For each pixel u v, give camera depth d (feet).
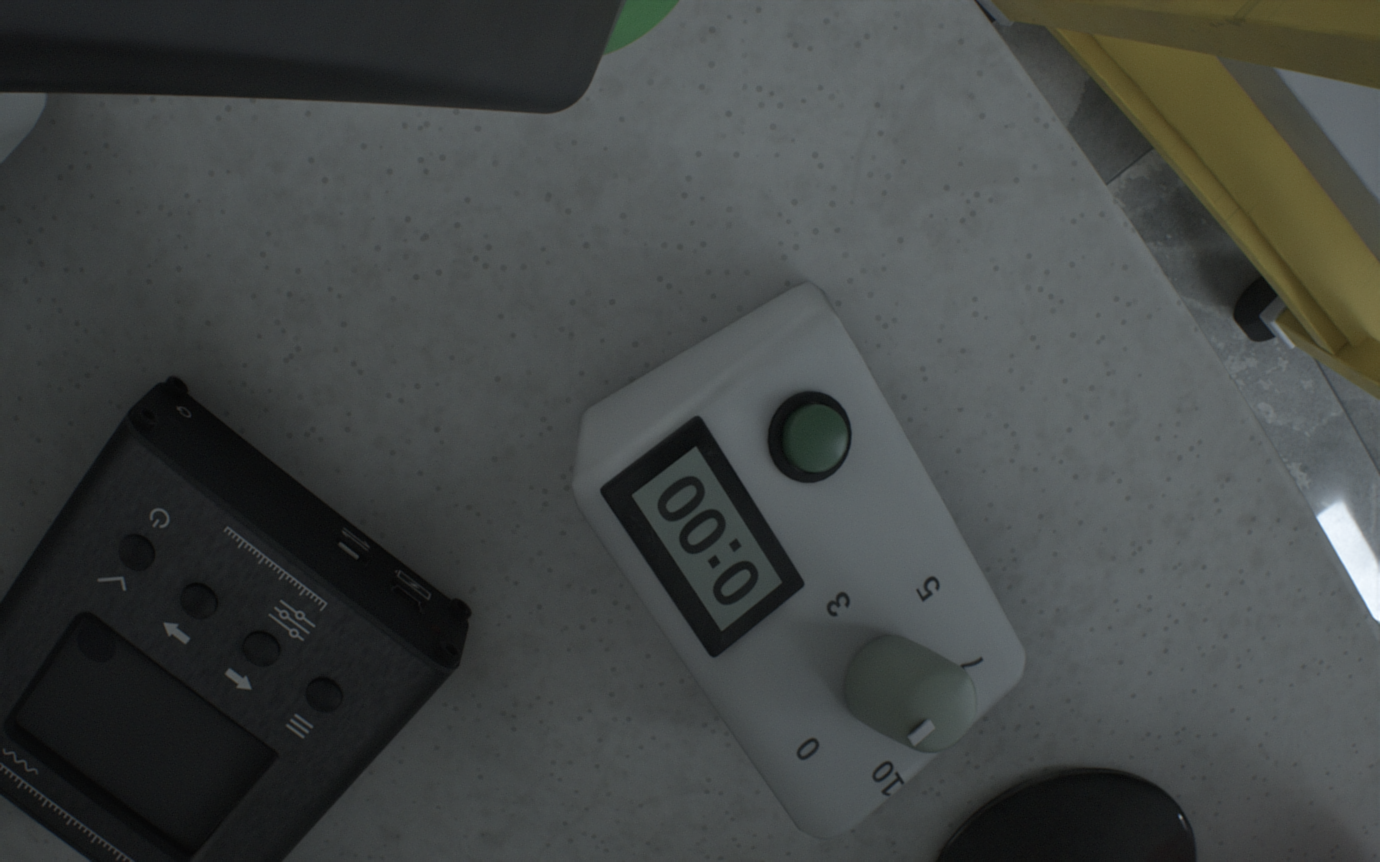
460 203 0.864
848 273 0.885
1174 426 0.924
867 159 0.860
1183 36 2.179
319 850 1.023
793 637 0.818
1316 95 2.703
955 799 1.019
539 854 1.026
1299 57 1.760
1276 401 4.046
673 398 0.807
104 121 0.839
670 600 0.793
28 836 1.019
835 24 0.832
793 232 0.875
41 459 0.914
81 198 0.855
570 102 0.327
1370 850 1.055
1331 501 4.163
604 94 0.844
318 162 0.853
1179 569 0.960
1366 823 1.045
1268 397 4.041
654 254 0.878
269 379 0.899
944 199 0.870
